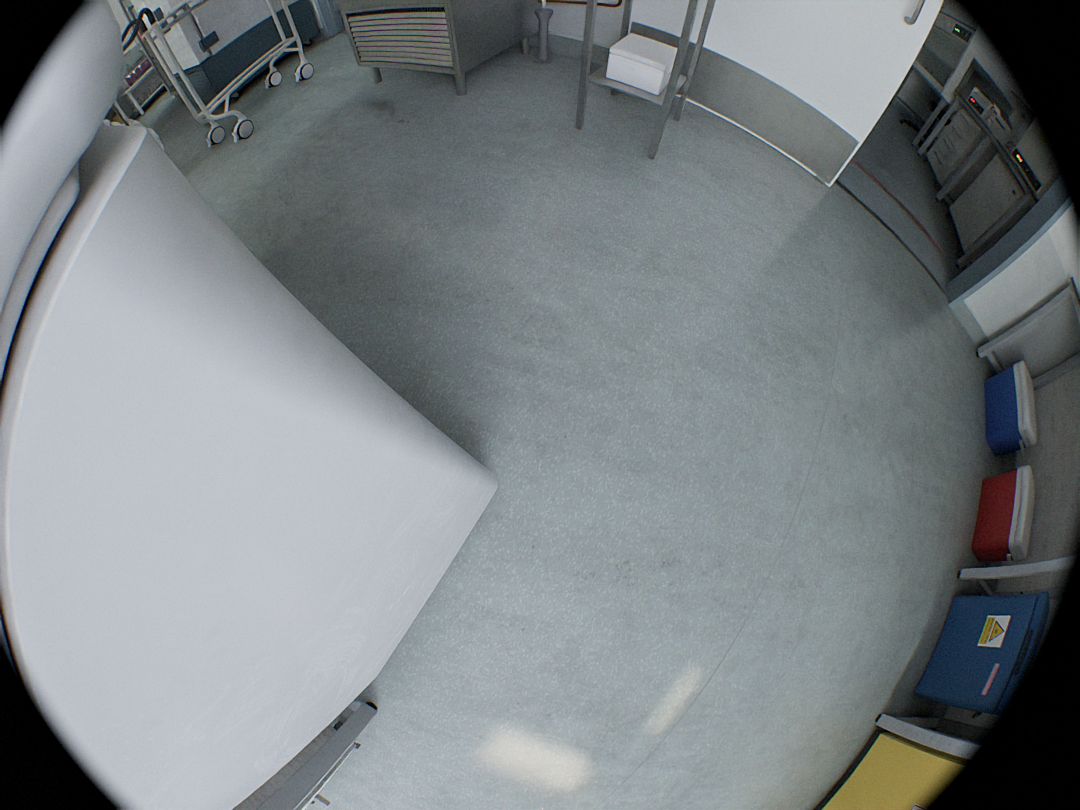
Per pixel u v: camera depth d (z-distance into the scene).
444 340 0.872
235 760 0.105
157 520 0.051
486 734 0.605
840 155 0.896
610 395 0.829
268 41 1.252
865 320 0.884
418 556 0.351
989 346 0.732
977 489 0.663
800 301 0.898
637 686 0.636
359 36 0.967
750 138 1.123
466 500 0.446
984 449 0.708
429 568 0.463
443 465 0.267
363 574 0.213
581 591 0.711
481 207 0.987
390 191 1.021
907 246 1.002
